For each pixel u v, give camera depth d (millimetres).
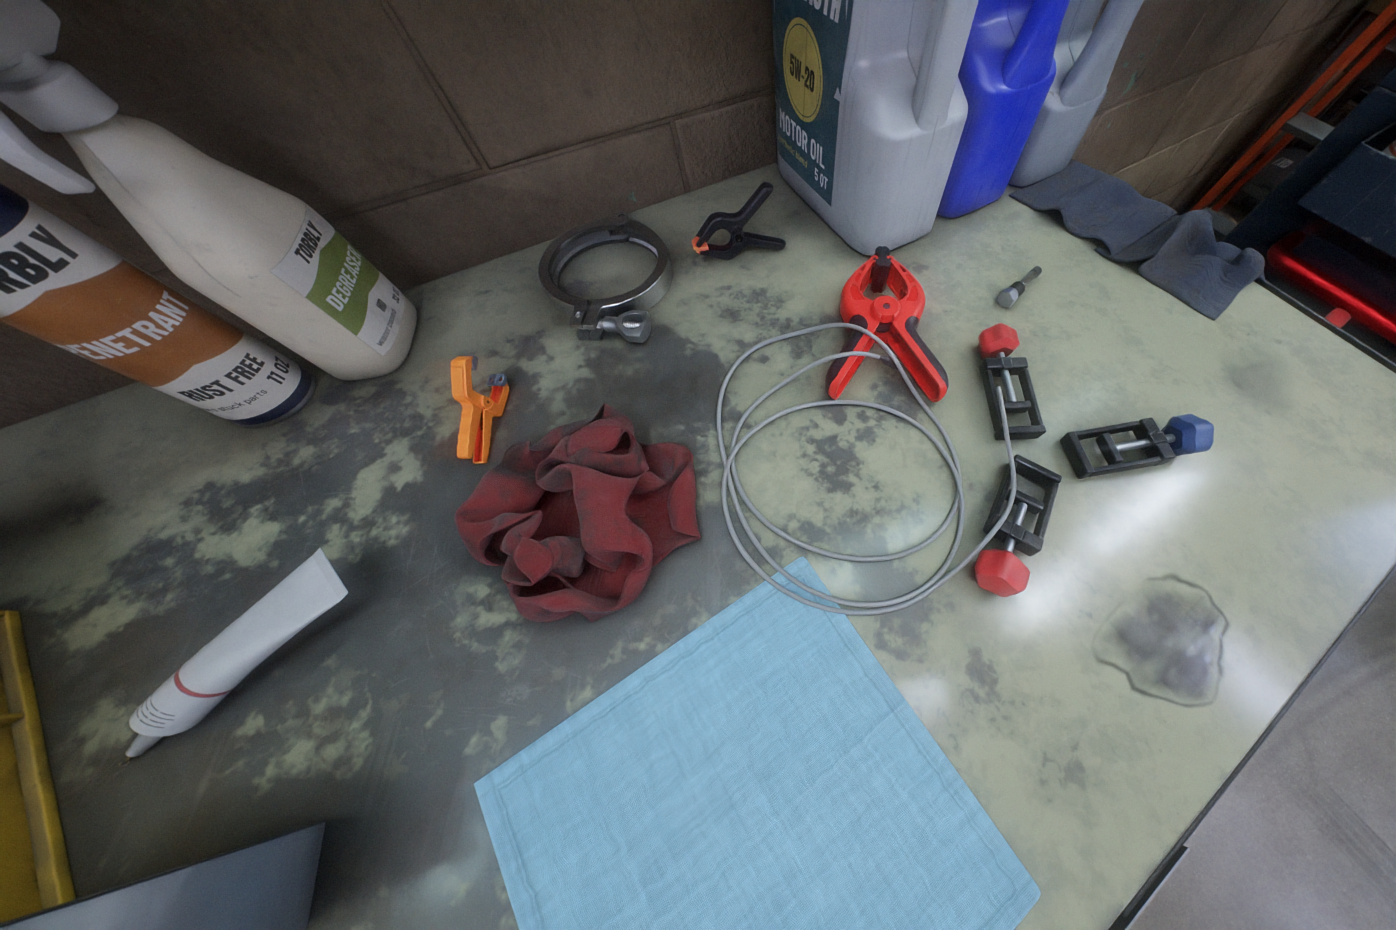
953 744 276
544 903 234
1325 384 425
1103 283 477
